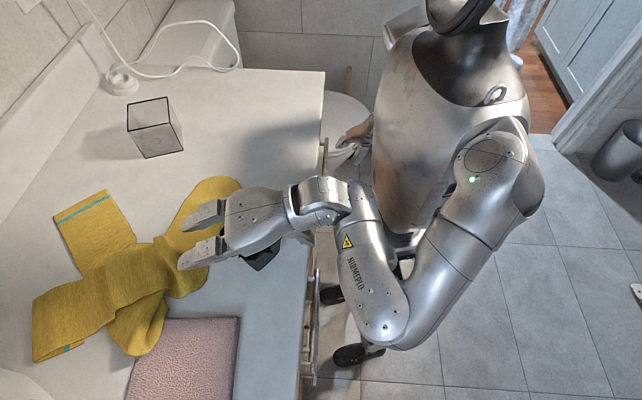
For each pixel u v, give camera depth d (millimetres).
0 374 390
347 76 1428
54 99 663
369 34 1368
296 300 500
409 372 1216
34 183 622
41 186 618
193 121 720
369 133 856
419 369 1222
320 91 781
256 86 790
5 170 571
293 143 685
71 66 700
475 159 327
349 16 1313
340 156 1292
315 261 1462
